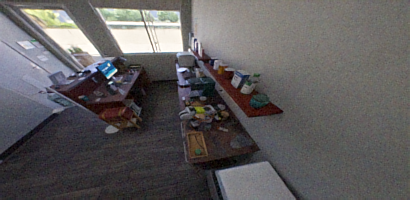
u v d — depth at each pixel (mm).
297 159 485
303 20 375
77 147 1580
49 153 1501
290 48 432
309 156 433
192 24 2096
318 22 338
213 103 1246
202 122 1011
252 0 575
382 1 233
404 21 215
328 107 351
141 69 2564
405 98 228
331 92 337
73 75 1492
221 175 563
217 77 824
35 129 1764
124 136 1747
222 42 998
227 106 1109
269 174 569
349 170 329
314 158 417
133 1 1765
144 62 2746
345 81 305
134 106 2006
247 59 698
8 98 1549
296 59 418
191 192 1177
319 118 379
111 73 1938
